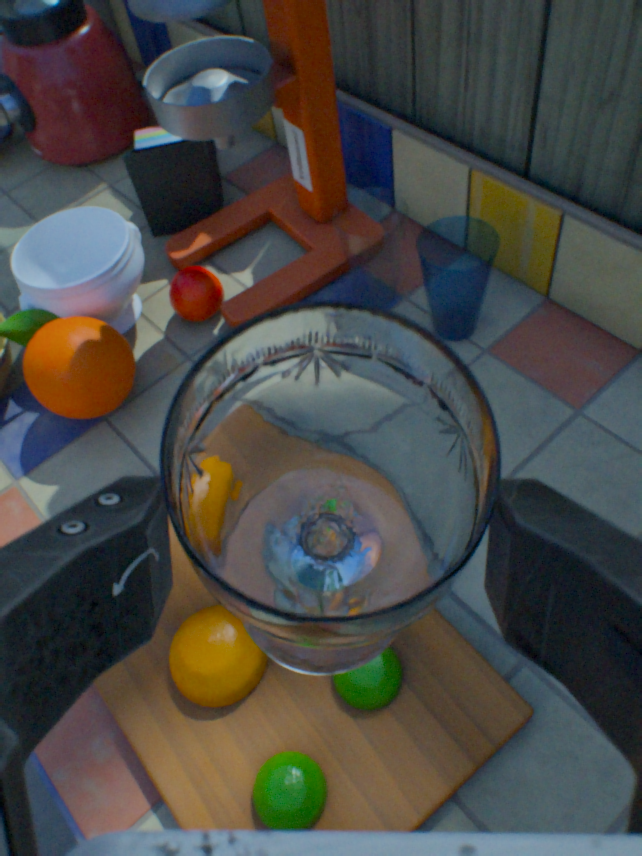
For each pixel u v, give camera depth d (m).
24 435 0.699
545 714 0.493
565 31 0.552
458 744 0.473
